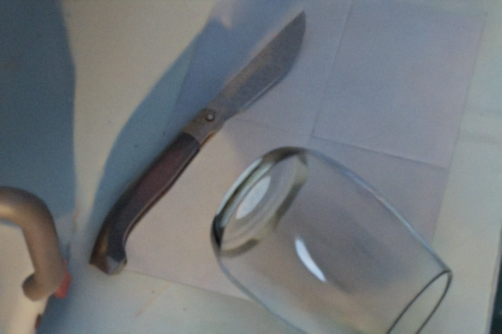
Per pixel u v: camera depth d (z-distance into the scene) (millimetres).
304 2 936
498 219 850
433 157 872
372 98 895
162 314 809
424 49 917
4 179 856
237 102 877
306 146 874
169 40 916
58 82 896
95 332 802
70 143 871
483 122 888
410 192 858
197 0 935
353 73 905
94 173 860
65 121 880
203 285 819
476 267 831
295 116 886
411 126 884
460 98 897
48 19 923
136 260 827
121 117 883
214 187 856
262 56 896
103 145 871
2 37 914
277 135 878
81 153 867
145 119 882
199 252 831
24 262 780
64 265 788
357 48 916
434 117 888
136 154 868
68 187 854
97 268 815
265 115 885
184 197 851
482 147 878
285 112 887
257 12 930
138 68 903
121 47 912
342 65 908
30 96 889
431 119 887
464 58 914
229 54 911
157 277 822
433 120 887
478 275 829
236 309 812
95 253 818
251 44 915
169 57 909
